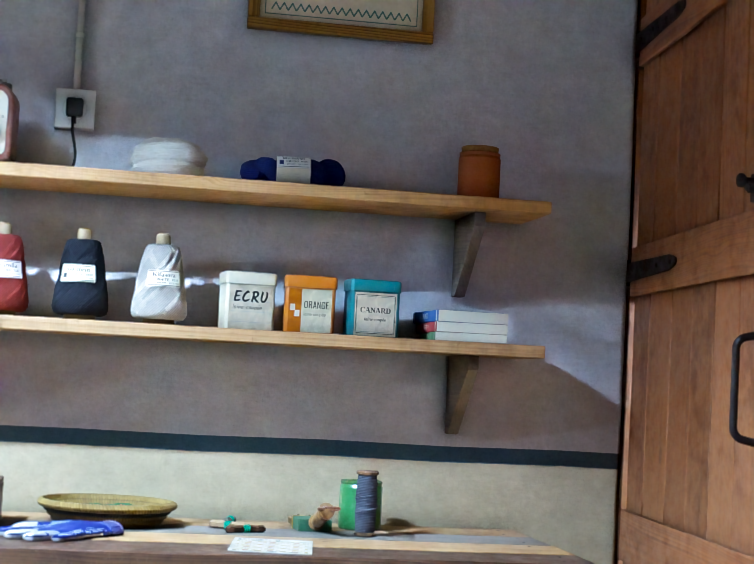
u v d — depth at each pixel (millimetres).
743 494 2539
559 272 3354
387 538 2968
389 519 3260
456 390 3195
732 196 2691
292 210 3259
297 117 3272
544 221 3354
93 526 2717
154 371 3190
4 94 2978
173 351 3199
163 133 3221
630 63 3409
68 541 2636
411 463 3275
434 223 3311
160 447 3184
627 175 3394
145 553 2558
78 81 3177
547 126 3367
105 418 3168
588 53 3393
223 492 3201
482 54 3350
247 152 3249
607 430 3356
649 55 3276
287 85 3272
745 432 2547
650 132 3287
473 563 2655
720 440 2680
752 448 2507
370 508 2980
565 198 3365
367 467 3258
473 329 3079
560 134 3371
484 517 3296
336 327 3262
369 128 3298
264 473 3218
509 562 2670
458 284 3249
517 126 3355
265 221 3248
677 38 3078
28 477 3134
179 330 2963
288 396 3236
